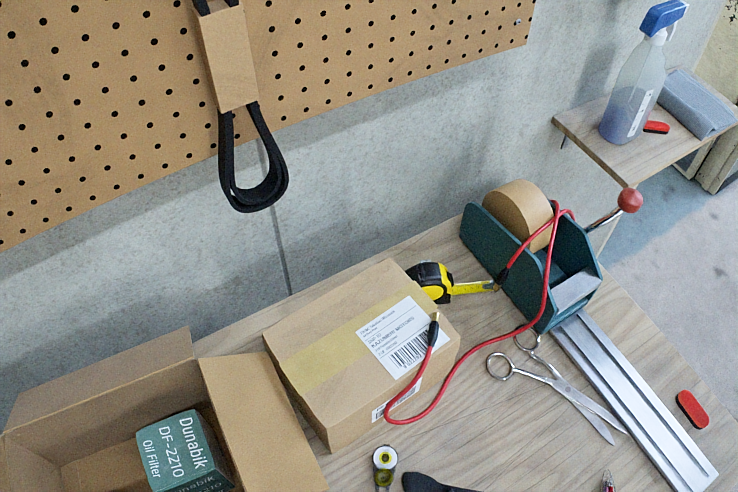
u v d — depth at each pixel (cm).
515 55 72.0
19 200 41.1
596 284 70.7
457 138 79.4
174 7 37.3
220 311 79.1
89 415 56.1
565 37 74.8
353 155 69.9
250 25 42.2
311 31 46.0
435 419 67.5
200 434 55.6
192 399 64.4
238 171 61.0
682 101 88.7
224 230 66.9
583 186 119.7
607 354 71.4
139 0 35.3
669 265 191.8
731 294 183.4
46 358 64.6
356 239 84.8
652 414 65.8
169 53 40.0
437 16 52.3
